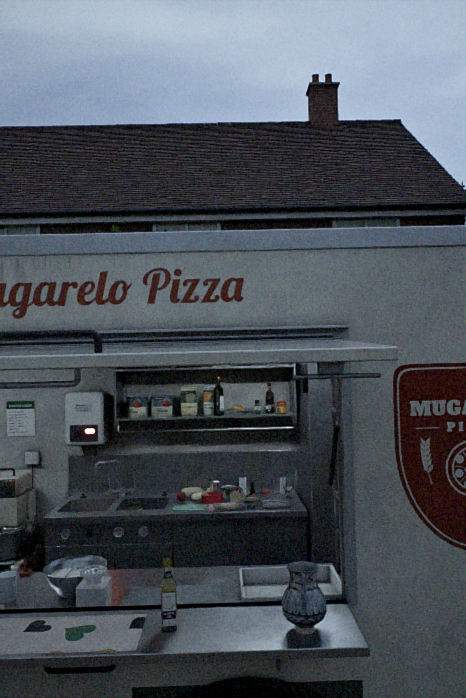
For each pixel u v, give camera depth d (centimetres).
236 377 409.1
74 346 174.6
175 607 170.0
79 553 345.3
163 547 346.1
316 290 191.3
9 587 216.8
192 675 185.9
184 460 405.1
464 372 190.8
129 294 190.4
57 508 367.0
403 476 189.2
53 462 405.1
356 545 188.2
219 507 349.7
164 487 404.1
